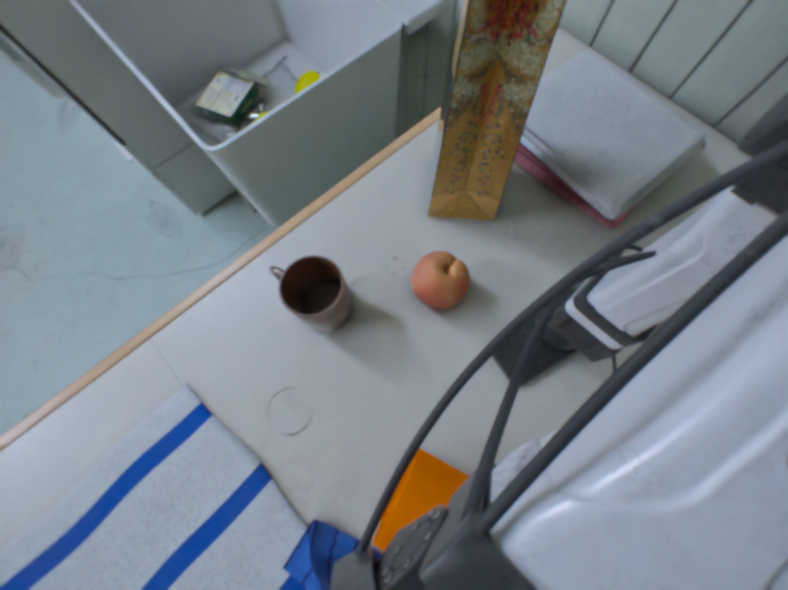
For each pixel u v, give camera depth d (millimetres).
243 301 525
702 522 82
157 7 892
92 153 1732
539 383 480
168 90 1034
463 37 293
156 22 911
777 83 512
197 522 434
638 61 629
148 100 1124
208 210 1618
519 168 588
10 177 1698
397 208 569
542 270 531
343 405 476
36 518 442
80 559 424
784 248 108
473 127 401
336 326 490
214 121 1052
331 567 398
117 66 1010
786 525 78
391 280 531
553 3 266
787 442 79
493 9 286
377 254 544
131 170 1696
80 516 437
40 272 1539
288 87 1087
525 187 576
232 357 500
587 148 510
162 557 423
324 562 395
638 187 487
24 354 1428
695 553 83
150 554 424
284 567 415
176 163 1338
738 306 105
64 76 948
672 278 235
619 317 301
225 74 1018
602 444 103
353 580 129
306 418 472
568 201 566
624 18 601
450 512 127
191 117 1058
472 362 132
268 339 507
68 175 1694
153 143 1229
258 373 492
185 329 514
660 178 509
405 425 467
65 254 1564
